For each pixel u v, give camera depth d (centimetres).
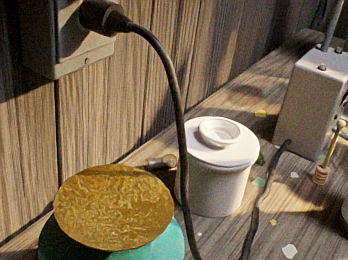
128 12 55.5
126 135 67.5
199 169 53.0
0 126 44.8
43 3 38.0
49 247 38.8
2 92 43.2
